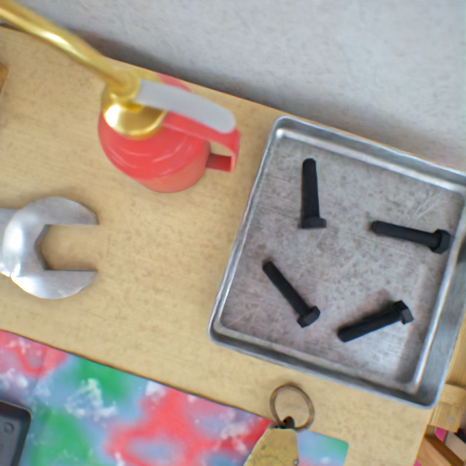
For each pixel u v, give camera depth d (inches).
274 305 11.08
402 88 9.93
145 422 11.00
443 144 12.52
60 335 11.19
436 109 10.42
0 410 10.46
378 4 7.20
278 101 13.47
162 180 8.91
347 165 11.28
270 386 11.13
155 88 6.33
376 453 11.04
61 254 11.31
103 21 11.48
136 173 8.54
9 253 10.82
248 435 11.02
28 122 11.50
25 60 11.59
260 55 10.62
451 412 30.64
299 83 11.57
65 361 11.06
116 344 11.18
